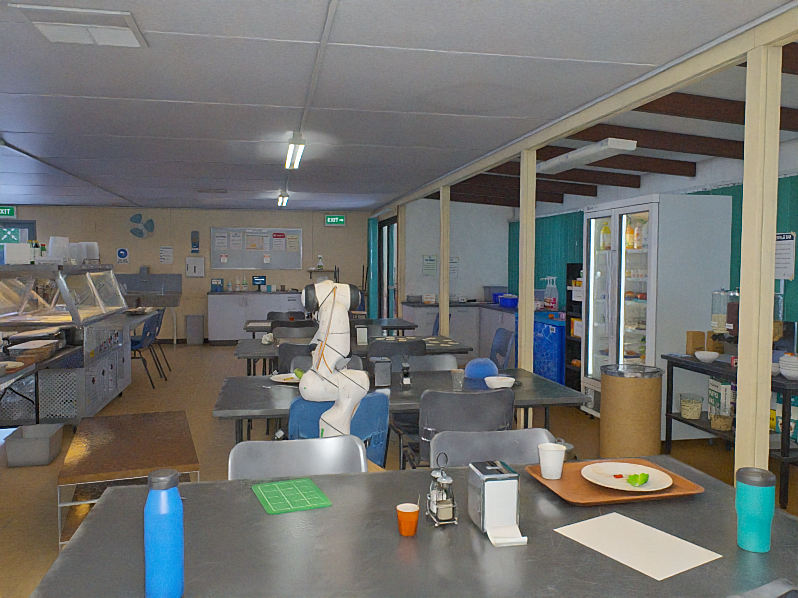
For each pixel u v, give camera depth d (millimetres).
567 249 7827
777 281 4597
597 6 2399
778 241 4467
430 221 9482
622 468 2043
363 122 4393
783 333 4237
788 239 4381
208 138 4974
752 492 1481
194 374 8188
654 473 1986
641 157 5495
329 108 3994
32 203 10554
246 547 1505
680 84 3046
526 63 3082
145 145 5287
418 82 3413
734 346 4682
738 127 4343
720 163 5294
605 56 2976
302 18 2527
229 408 2940
